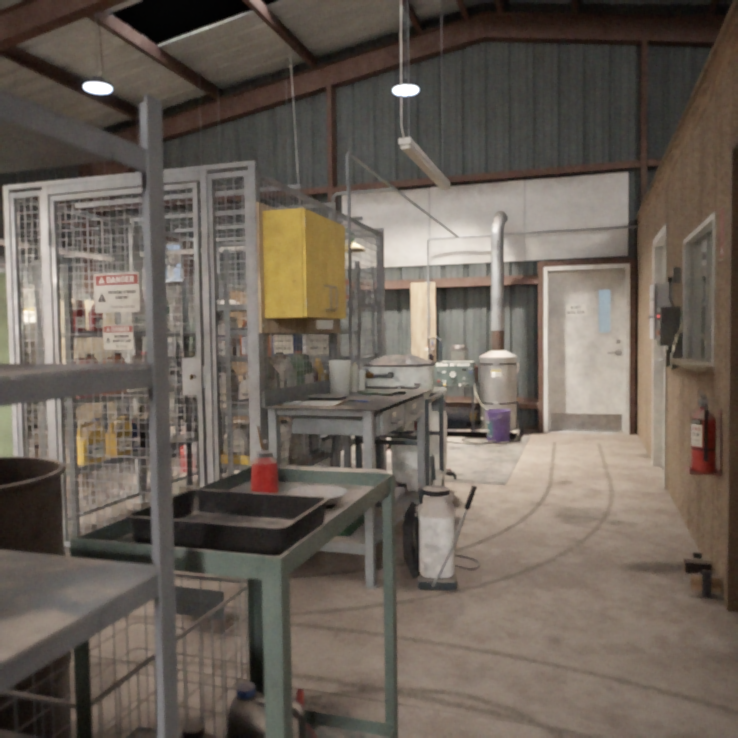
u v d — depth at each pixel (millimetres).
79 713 1312
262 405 3494
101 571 1053
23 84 8887
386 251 9301
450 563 3363
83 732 1311
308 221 3550
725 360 3158
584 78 8518
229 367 3650
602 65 8428
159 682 1087
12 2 7145
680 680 2457
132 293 3795
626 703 2310
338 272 3984
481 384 8416
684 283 4416
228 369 3824
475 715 2253
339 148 9513
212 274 3642
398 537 4244
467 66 8925
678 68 8172
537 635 2840
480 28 8750
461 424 8657
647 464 6465
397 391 4023
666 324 4662
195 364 3694
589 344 8638
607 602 3176
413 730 2170
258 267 3551
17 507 1816
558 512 4781
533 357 8848
